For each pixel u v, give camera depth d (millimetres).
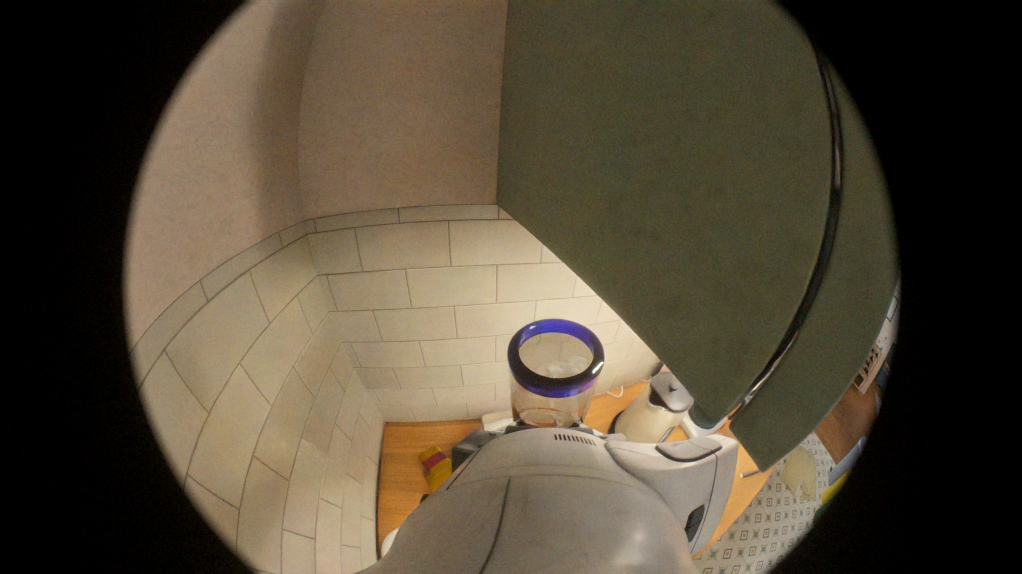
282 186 198
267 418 133
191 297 59
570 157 100
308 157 226
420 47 194
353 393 379
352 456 294
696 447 57
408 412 505
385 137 251
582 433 78
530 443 66
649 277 60
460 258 355
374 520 250
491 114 270
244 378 116
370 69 192
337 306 340
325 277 311
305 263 270
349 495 224
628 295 70
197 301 67
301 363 234
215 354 82
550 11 79
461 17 178
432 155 281
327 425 255
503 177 261
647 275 61
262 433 114
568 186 106
